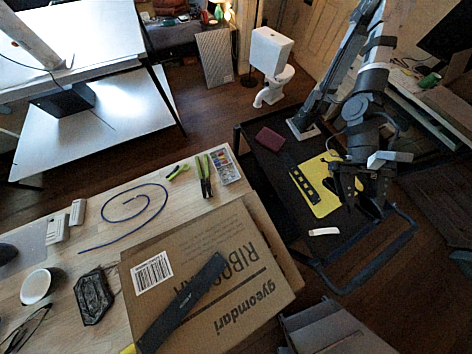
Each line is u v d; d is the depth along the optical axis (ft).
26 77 1.974
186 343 0.855
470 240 3.289
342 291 1.106
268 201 2.709
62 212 1.603
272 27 7.678
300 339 2.227
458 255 3.496
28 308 1.207
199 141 4.943
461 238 3.432
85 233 1.523
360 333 2.008
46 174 4.197
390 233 3.874
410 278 3.394
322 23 5.302
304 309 3.096
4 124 4.985
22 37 1.652
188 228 1.164
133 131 4.141
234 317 0.926
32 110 4.392
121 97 4.748
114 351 1.129
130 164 4.476
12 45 2.303
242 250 1.113
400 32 3.859
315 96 1.539
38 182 4.073
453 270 3.484
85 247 1.464
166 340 0.855
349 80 4.074
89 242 1.488
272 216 2.594
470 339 2.860
